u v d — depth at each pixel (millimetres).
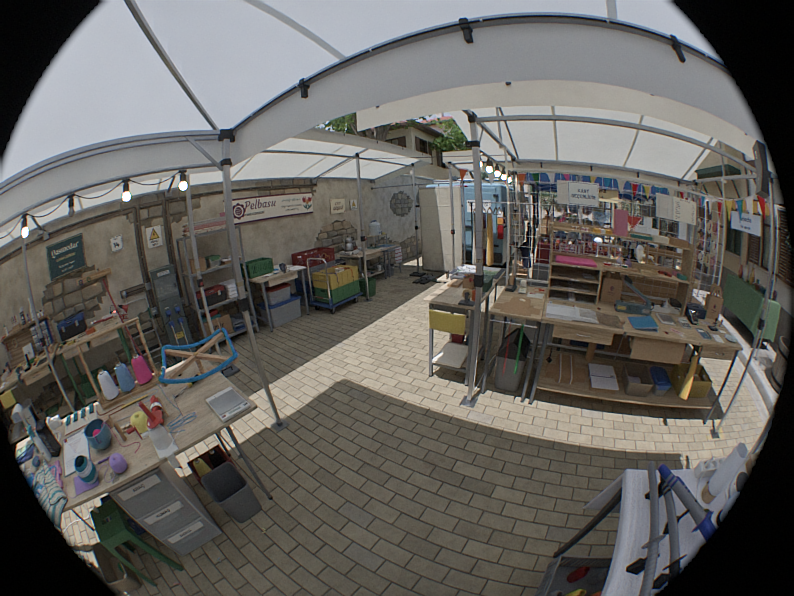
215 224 2816
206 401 984
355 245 5196
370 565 825
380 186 6136
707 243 2884
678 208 1269
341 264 4944
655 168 1923
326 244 5020
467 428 1749
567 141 2301
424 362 2658
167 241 2621
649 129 786
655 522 212
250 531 940
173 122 974
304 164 3677
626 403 1534
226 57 670
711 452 552
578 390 1655
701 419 903
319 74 833
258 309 3992
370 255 5188
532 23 423
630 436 1212
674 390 1225
